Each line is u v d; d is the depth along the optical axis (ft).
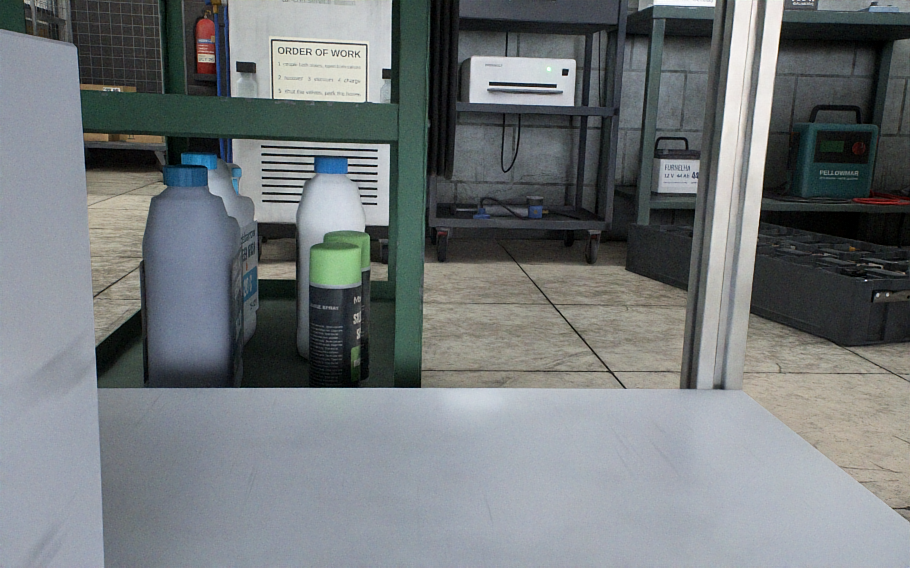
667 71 11.136
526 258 9.954
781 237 8.815
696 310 2.998
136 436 2.378
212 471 2.170
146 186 16.172
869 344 6.676
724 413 2.718
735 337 2.924
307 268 4.150
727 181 2.811
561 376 5.588
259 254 9.245
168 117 3.019
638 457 2.346
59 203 1.155
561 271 9.227
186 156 4.051
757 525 1.989
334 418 2.553
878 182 11.712
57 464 1.166
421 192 3.142
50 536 1.150
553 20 9.001
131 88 19.855
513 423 2.562
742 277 2.883
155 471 2.162
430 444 2.382
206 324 3.326
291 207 8.917
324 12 8.564
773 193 10.742
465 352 6.055
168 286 3.272
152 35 20.773
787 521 2.015
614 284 8.630
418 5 3.011
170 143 5.264
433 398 2.755
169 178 3.264
